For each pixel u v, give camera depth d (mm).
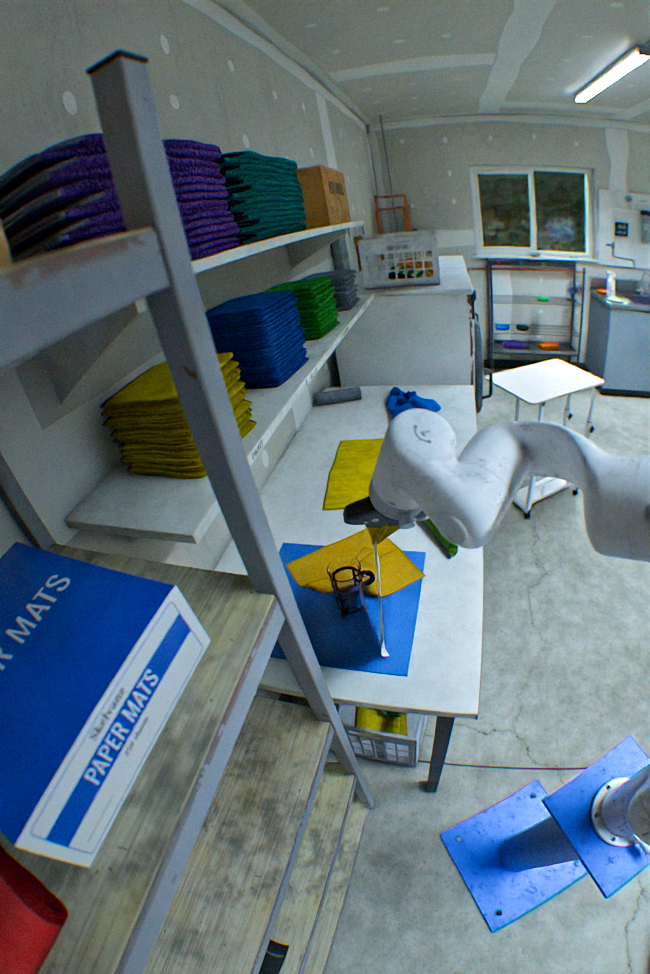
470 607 900
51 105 441
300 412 1735
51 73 409
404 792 1265
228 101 958
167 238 238
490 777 1242
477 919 833
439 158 2946
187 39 700
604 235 2905
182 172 485
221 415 326
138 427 644
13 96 366
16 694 267
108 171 364
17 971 117
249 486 377
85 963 148
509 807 1122
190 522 576
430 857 1048
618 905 723
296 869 721
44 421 594
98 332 514
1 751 222
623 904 719
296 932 592
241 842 506
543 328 3572
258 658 406
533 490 2176
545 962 651
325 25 1027
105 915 185
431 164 3002
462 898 905
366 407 1783
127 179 208
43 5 317
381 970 745
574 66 1312
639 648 1483
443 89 1949
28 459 567
